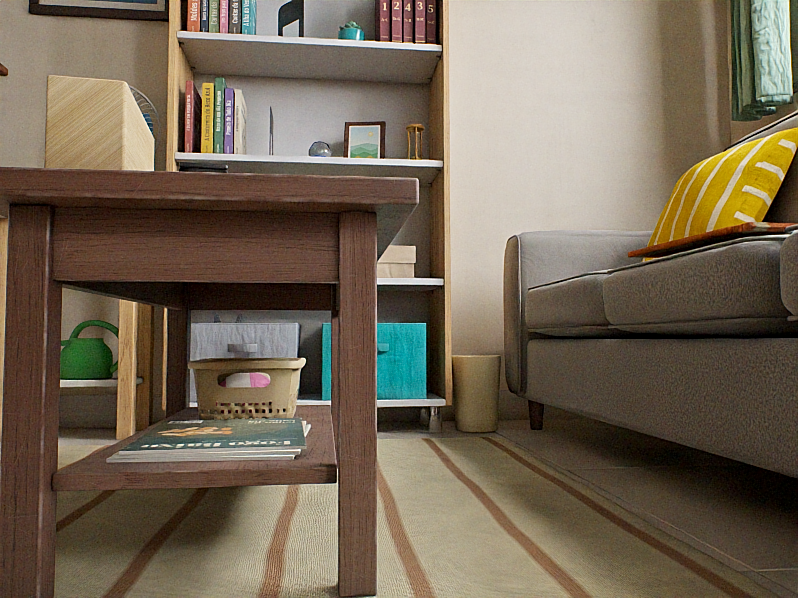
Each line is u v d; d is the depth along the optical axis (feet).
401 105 7.164
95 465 2.327
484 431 6.233
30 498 2.104
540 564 2.534
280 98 7.007
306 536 2.904
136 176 2.072
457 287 7.200
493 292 7.246
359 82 7.121
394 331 6.182
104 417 6.651
